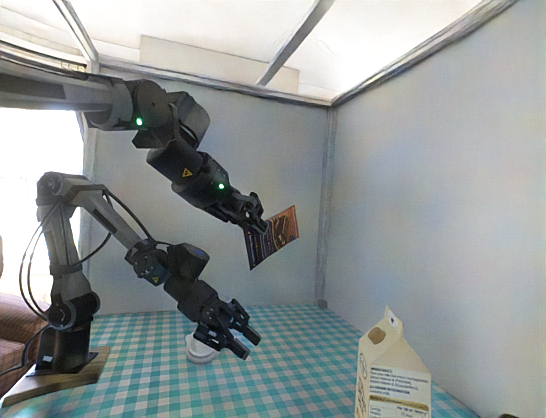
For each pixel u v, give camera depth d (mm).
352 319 1033
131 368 694
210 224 1092
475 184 646
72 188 627
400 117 867
